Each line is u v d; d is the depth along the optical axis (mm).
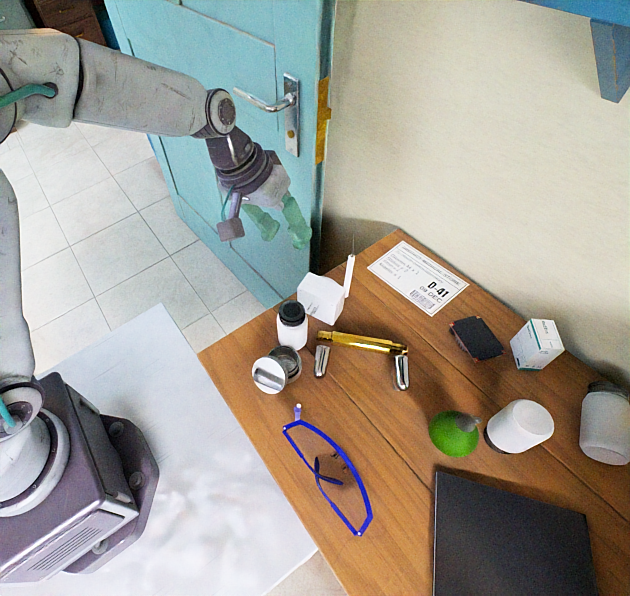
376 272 769
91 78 297
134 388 769
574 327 610
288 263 1199
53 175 2496
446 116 617
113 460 587
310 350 691
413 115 670
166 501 640
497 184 601
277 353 683
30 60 263
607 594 454
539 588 458
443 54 571
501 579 467
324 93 710
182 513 626
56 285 1920
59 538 463
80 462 488
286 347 667
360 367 659
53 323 1782
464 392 611
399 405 613
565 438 554
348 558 508
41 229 2192
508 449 521
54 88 278
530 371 616
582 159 487
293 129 795
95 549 567
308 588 1092
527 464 542
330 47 652
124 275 1895
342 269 786
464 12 519
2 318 345
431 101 627
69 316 1793
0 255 314
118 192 2293
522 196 576
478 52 529
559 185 525
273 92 796
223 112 407
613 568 466
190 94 380
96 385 785
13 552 439
